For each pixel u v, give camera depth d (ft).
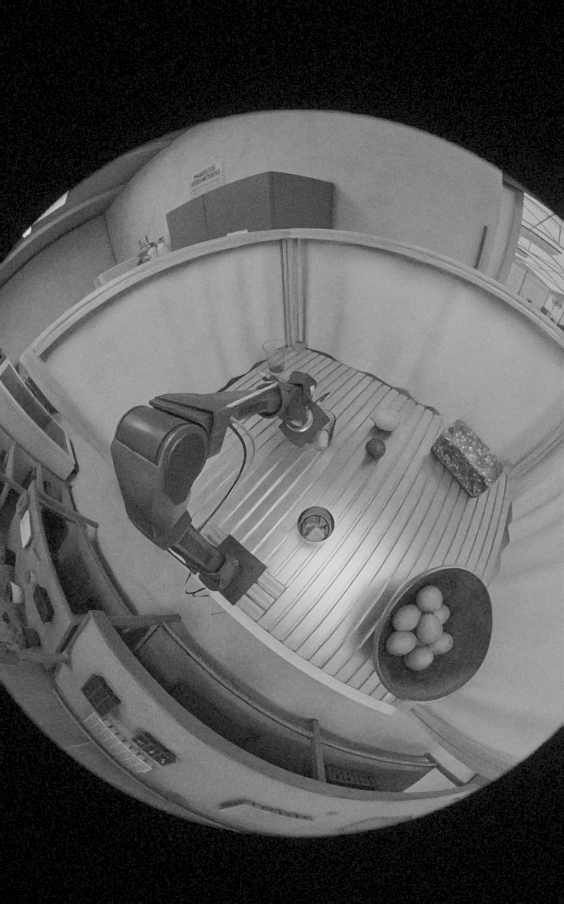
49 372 0.835
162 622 3.233
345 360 2.916
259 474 2.154
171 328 1.690
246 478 2.168
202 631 3.781
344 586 1.665
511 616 1.009
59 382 1.023
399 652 1.078
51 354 0.813
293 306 2.535
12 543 1.822
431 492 2.034
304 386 1.401
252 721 2.320
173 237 2.321
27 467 3.489
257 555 1.796
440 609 1.250
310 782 0.760
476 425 2.292
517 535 1.613
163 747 0.811
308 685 3.247
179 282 1.402
